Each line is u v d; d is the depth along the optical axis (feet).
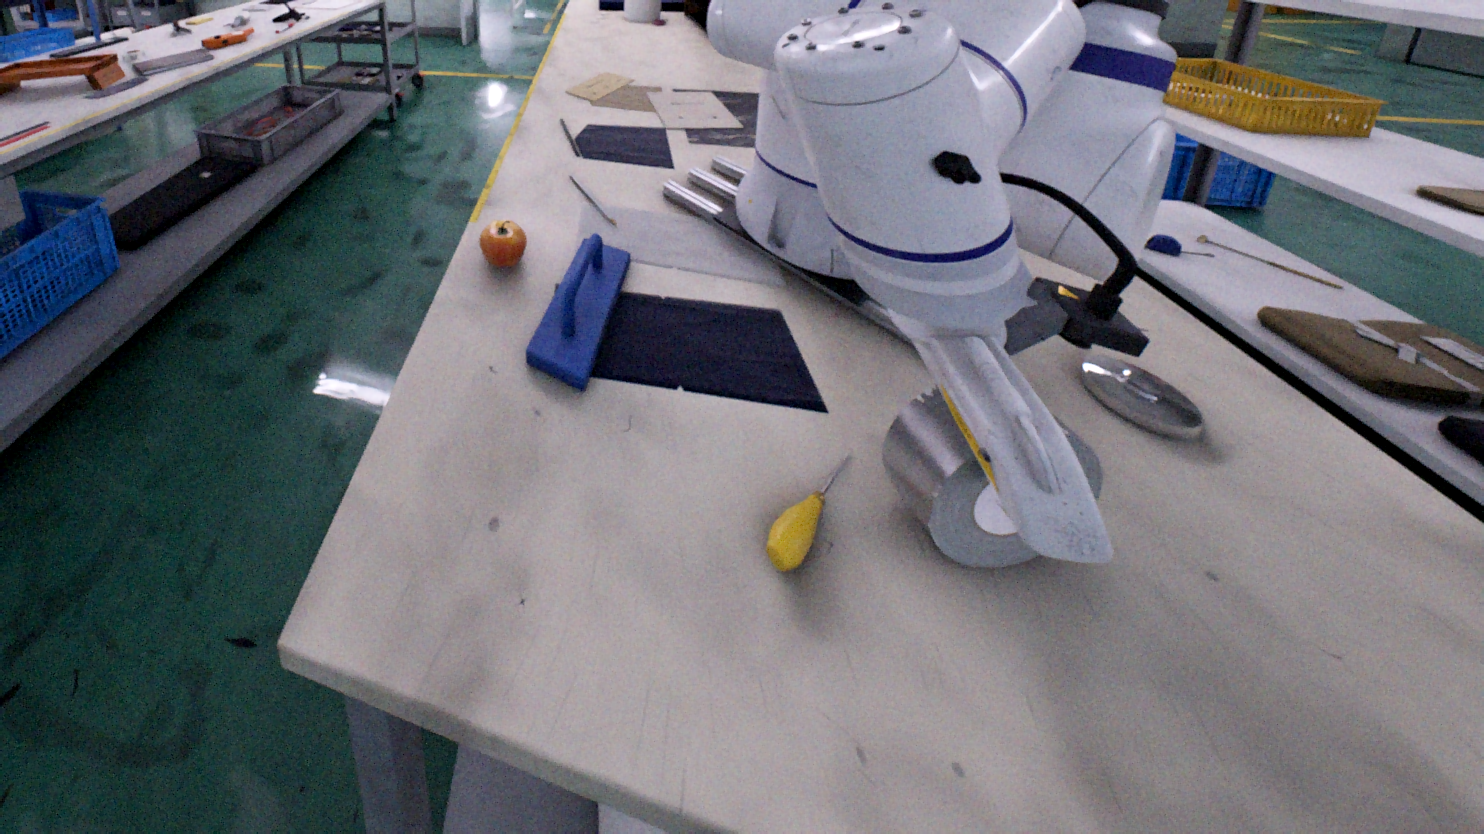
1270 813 0.815
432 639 1.053
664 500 1.279
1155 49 1.283
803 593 1.097
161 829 2.273
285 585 3.085
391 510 1.284
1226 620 1.028
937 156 0.869
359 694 1.014
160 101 4.735
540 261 2.160
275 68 13.754
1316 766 0.856
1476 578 1.072
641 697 0.964
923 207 0.897
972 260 0.893
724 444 1.403
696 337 1.745
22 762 2.474
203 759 2.458
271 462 3.787
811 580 1.117
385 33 9.419
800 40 1.045
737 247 2.185
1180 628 1.020
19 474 3.784
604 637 1.045
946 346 0.985
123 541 3.343
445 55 14.248
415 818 1.321
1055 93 1.346
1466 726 0.889
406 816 1.261
